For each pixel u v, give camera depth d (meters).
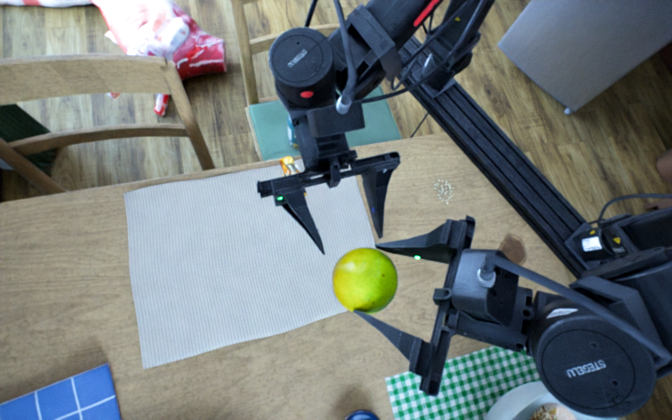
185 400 0.542
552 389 0.225
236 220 0.633
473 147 0.721
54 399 0.508
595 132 1.730
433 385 0.311
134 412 0.528
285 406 0.560
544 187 0.718
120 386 0.535
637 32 1.292
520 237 0.711
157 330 0.562
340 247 0.647
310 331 0.599
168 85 0.654
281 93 0.374
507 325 0.251
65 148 1.322
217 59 1.410
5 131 1.085
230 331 0.577
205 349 0.564
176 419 0.533
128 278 0.581
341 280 0.360
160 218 0.614
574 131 1.712
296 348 0.587
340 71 0.366
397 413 0.581
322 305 0.611
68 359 0.535
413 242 0.361
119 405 0.528
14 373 0.520
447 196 0.714
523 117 1.691
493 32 1.825
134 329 0.560
